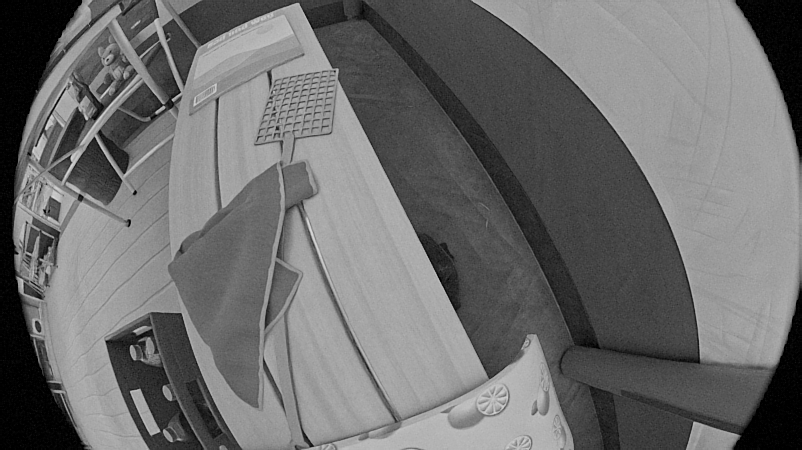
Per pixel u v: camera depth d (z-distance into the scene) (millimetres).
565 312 591
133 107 610
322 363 179
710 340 133
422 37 644
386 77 842
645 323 306
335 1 854
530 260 655
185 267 158
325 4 848
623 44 161
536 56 324
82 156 312
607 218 356
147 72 262
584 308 500
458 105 693
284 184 220
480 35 414
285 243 209
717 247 131
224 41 315
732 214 98
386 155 726
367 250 213
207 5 498
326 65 288
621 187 298
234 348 162
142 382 243
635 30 130
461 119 721
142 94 607
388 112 782
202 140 240
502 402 164
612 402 413
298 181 222
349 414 166
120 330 209
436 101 815
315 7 840
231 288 174
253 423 149
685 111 128
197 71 283
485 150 681
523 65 368
